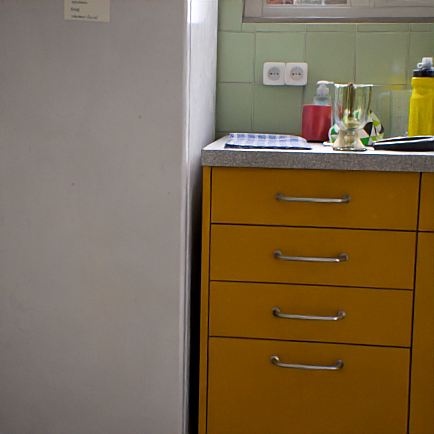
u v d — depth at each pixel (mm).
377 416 2054
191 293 2107
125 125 1919
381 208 1976
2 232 1990
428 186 1957
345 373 2047
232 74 2543
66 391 2033
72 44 1904
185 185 1934
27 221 1979
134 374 2008
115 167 1936
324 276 2016
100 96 1915
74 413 2039
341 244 2000
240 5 2510
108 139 1928
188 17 1882
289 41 2510
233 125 2566
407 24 2467
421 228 1974
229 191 2010
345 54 2498
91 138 1932
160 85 1896
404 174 1959
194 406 2260
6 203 1978
